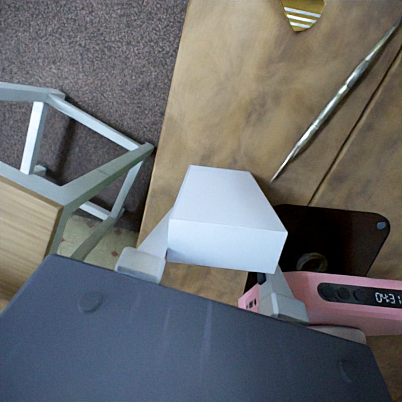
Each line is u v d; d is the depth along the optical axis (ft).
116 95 3.009
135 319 0.209
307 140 0.543
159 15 2.602
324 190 0.620
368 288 0.434
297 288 0.435
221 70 0.505
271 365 0.224
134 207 3.775
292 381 0.220
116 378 0.174
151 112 3.083
